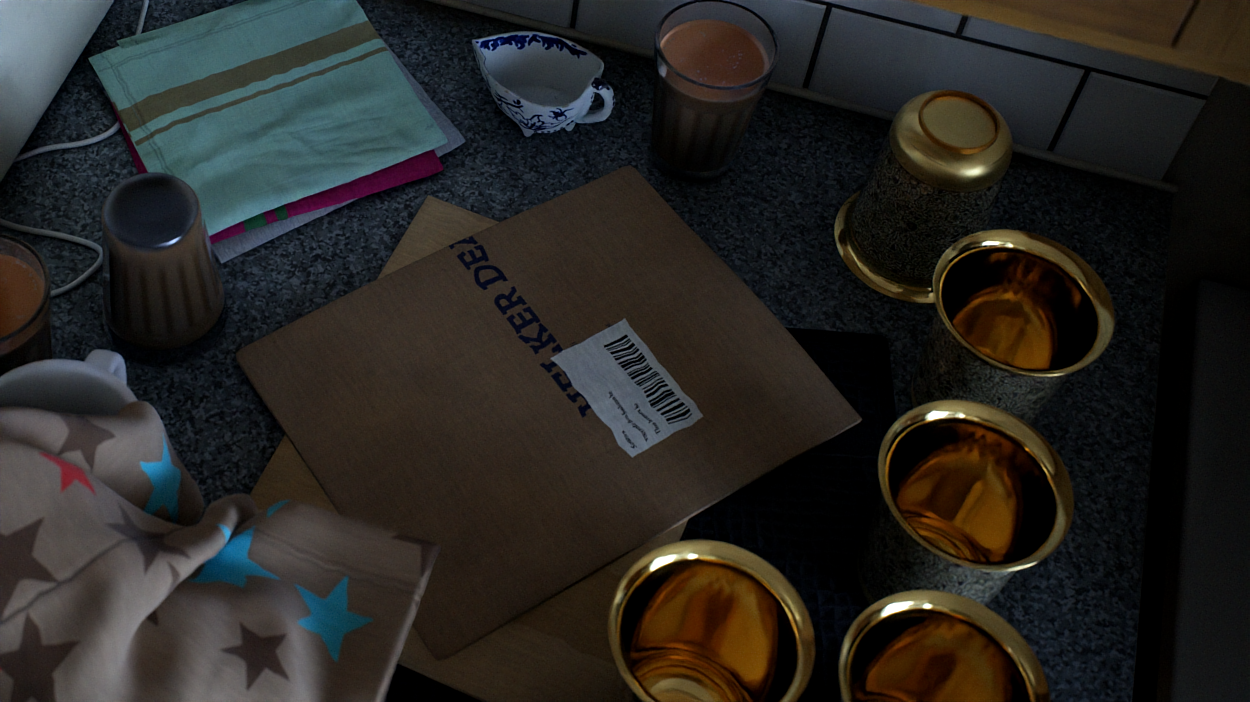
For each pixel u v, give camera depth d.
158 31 1.145
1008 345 0.976
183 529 0.784
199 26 1.142
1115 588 0.920
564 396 0.974
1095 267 1.051
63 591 0.713
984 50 1.056
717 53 1.033
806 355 0.996
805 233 1.062
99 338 1.003
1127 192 1.088
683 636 0.858
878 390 0.990
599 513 0.929
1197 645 0.982
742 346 0.997
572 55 1.100
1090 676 0.889
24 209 1.060
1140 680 1.069
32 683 0.702
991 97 1.082
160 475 0.822
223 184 1.059
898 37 1.071
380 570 0.788
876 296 1.034
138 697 0.712
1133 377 1.003
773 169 1.093
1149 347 1.016
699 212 1.070
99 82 1.118
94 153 1.089
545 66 1.114
